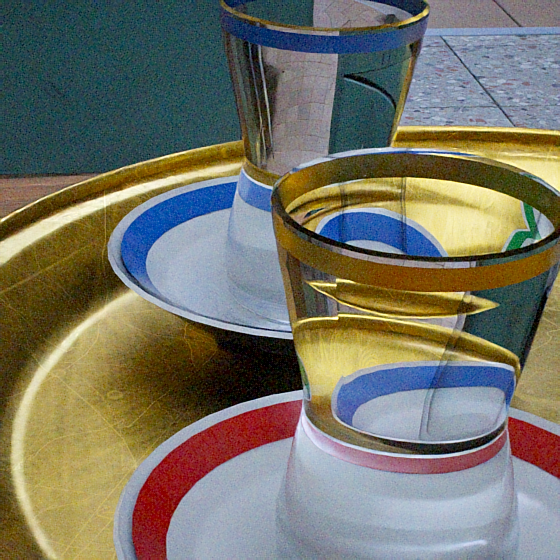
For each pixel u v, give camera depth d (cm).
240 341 39.7
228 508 33.1
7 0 167.9
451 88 242.7
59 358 41.7
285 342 38.6
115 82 173.1
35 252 44.1
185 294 42.5
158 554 30.6
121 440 38.1
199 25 171.9
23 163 175.3
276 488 34.0
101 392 40.2
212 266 44.6
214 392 40.3
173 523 31.9
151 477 32.4
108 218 46.5
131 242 43.3
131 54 172.1
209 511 32.8
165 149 177.0
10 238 44.3
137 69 172.8
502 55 258.8
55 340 42.4
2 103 172.2
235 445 34.3
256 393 40.4
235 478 33.8
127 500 31.6
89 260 45.2
